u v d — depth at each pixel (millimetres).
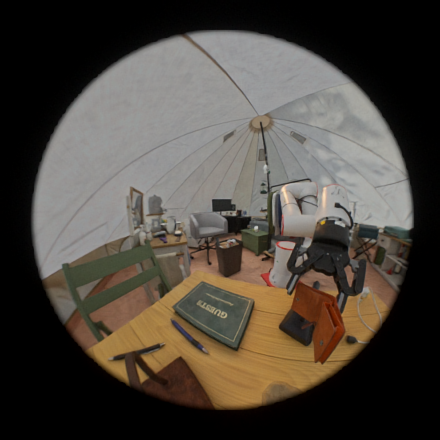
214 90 289
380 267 538
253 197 3667
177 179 1618
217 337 152
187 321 203
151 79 108
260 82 267
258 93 406
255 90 362
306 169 1896
